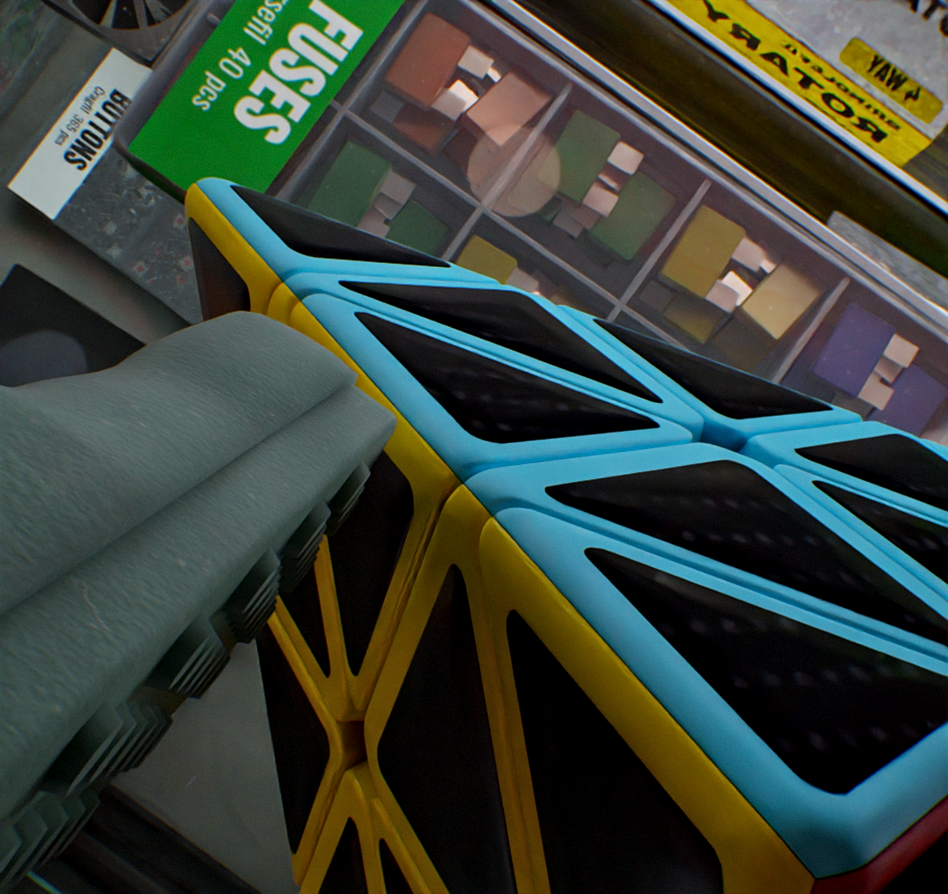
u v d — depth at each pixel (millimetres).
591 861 70
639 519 82
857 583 85
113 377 60
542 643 71
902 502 108
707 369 129
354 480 73
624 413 104
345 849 113
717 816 58
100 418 53
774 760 59
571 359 114
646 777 63
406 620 91
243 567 53
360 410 76
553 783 73
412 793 95
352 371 80
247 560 53
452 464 83
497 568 76
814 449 114
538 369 108
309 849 125
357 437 72
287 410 67
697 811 59
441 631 85
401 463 88
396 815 99
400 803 97
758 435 113
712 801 59
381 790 102
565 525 77
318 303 105
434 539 84
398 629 93
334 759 112
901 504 108
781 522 92
